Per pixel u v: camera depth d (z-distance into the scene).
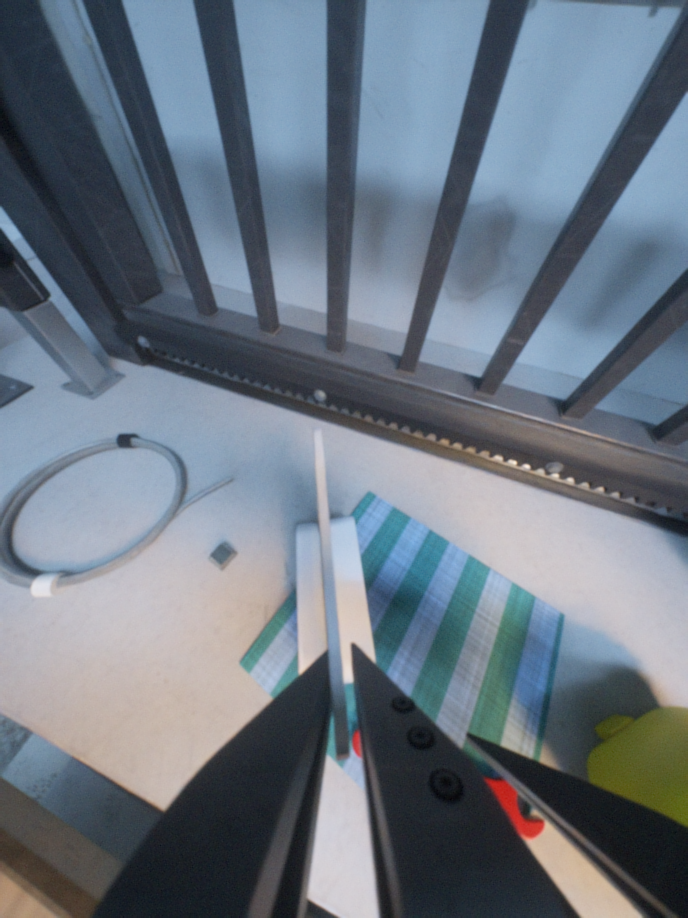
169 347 0.299
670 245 0.300
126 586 0.222
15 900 0.130
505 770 0.103
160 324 0.308
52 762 0.425
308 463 0.304
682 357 0.369
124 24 0.165
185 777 0.165
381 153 0.323
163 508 0.263
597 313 0.365
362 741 0.078
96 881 0.149
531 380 0.421
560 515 0.287
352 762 0.172
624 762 0.153
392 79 0.281
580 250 0.163
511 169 0.298
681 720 0.165
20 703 0.179
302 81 0.302
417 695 0.193
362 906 0.144
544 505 0.293
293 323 0.470
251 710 0.184
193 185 0.415
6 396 0.325
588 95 0.250
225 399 0.353
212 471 0.290
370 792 0.069
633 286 0.334
